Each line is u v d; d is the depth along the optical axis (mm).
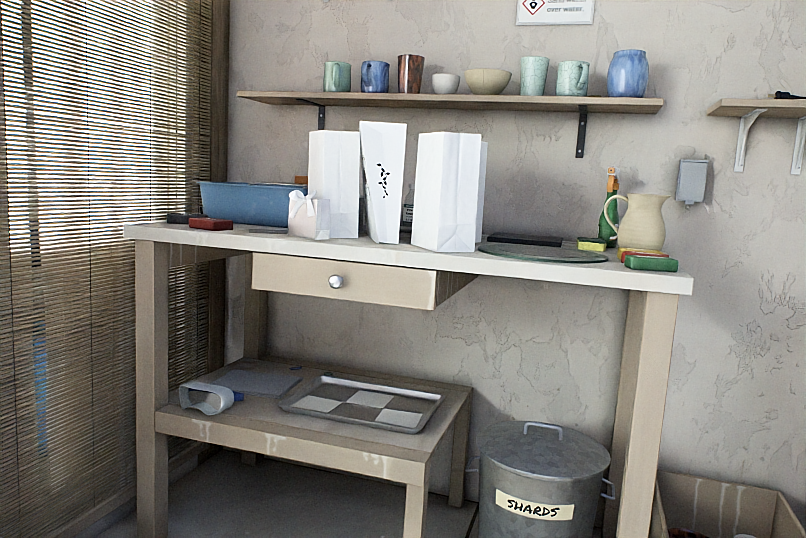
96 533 1777
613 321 1891
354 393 1904
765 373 1784
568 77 1688
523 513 1513
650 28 1759
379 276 1423
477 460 2078
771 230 1734
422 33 1952
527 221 1929
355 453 1522
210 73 2069
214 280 2212
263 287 1516
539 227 1921
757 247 1749
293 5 2067
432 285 1388
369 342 2141
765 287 1756
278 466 2266
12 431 1459
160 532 1766
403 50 1976
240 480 2149
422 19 1946
